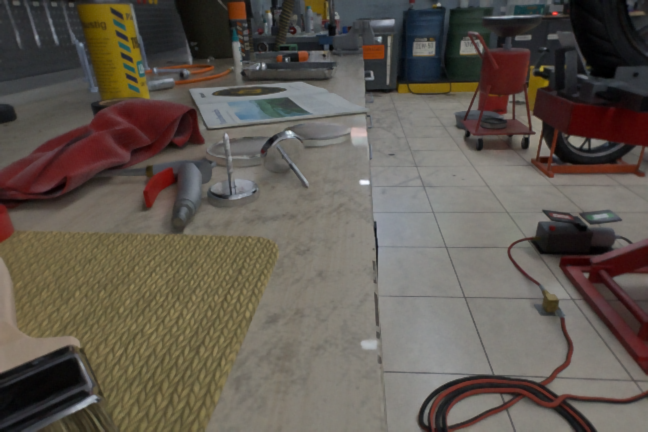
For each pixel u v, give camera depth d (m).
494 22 3.174
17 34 1.025
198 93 0.974
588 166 2.903
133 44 0.817
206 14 1.704
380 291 1.775
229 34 1.773
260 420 0.187
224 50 1.789
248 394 0.200
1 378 0.190
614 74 1.232
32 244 0.331
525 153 3.396
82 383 0.186
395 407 1.256
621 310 1.629
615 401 1.245
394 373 1.373
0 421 0.170
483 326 1.564
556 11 5.705
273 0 3.253
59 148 0.438
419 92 6.026
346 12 6.305
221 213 0.385
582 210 2.425
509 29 3.172
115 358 0.217
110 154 0.477
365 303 0.260
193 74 1.329
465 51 5.850
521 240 2.051
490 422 1.204
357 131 0.639
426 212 2.464
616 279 1.811
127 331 0.236
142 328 0.238
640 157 2.862
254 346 0.229
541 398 1.254
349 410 0.191
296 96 0.886
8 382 0.187
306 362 0.217
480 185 2.812
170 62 1.687
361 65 1.432
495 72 3.315
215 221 0.370
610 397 1.274
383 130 4.197
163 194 0.431
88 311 0.253
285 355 0.222
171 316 0.246
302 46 2.989
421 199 2.631
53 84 1.184
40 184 0.415
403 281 1.837
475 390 1.287
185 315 0.247
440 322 1.589
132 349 0.223
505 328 1.552
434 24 5.742
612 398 1.253
